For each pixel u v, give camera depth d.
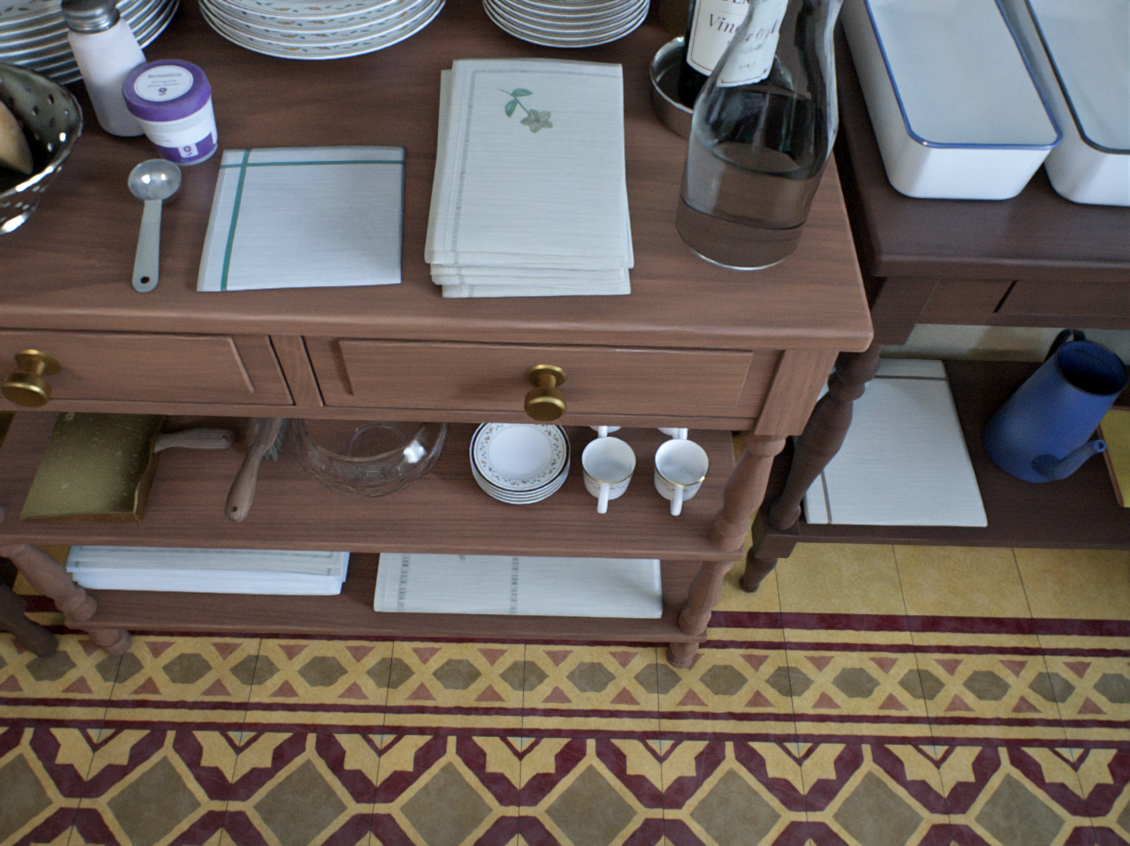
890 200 0.781
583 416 0.802
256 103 0.794
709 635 1.376
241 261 0.682
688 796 1.247
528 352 0.719
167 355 0.727
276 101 0.796
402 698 1.308
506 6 0.820
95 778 1.234
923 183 0.764
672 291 0.688
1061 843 1.229
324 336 0.713
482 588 1.233
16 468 1.052
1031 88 0.779
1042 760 1.289
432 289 0.681
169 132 0.712
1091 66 0.894
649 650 1.360
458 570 1.248
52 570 1.121
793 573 1.438
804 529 1.256
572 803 1.237
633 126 0.794
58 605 1.185
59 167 0.667
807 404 0.776
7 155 0.692
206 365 0.738
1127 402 1.397
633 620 1.248
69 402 0.792
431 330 0.671
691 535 1.033
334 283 0.676
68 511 1.021
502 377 0.747
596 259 0.643
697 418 0.804
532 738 1.283
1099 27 0.929
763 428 0.807
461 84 0.734
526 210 0.658
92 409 0.801
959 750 1.294
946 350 1.511
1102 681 1.357
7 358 0.733
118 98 0.730
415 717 1.294
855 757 1.283
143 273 0.673
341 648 1.346
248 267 0.680
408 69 0.828
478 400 0.783
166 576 1.205
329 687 1.313
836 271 0.705
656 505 1.053
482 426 1.058
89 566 1.194
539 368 0.733
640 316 0.673
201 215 0.716
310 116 0.787
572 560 1.263
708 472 1.080
